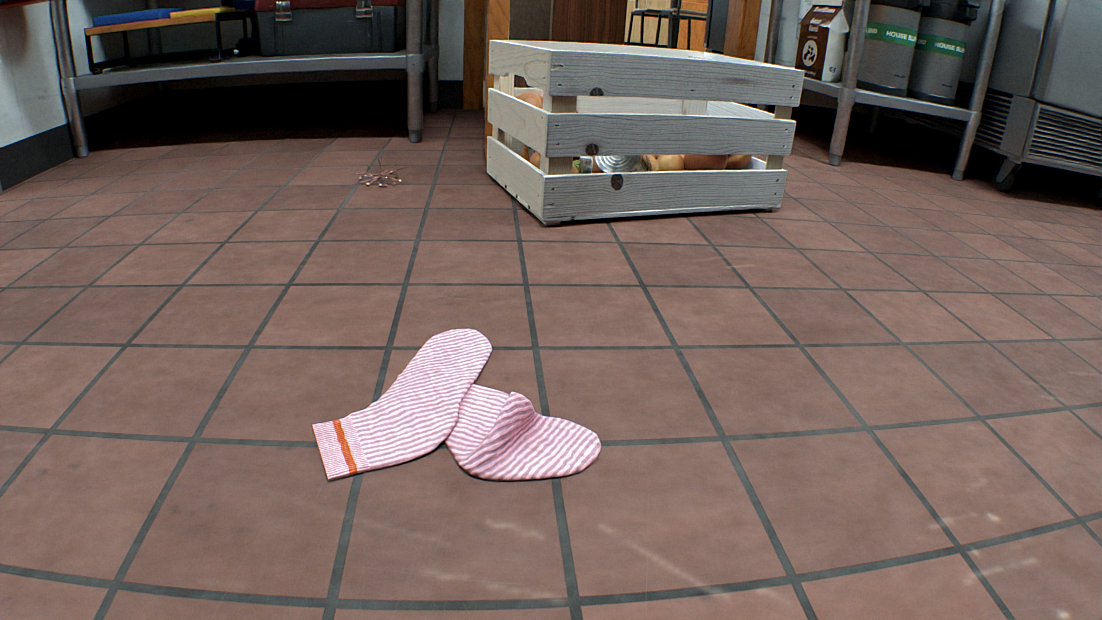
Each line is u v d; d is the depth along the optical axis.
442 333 0.623
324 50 1.458
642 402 0.538
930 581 0.352
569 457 0.461
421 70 1.382
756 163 1.129
